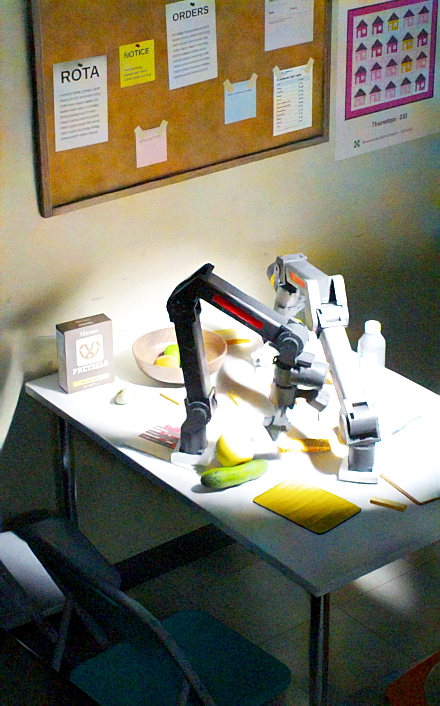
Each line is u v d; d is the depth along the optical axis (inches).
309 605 169.50
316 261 172.81
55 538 150.34
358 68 166.37
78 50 143.36
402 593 171.28
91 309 155.73
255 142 160.41
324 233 172.04
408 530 129.09
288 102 161.17
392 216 177.77
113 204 152.82
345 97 166.69
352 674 158.80
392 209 177.37
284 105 160.98
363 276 178.31
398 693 128.85
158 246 158.18
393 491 134.59
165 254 159.11
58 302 152.90
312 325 139.23
